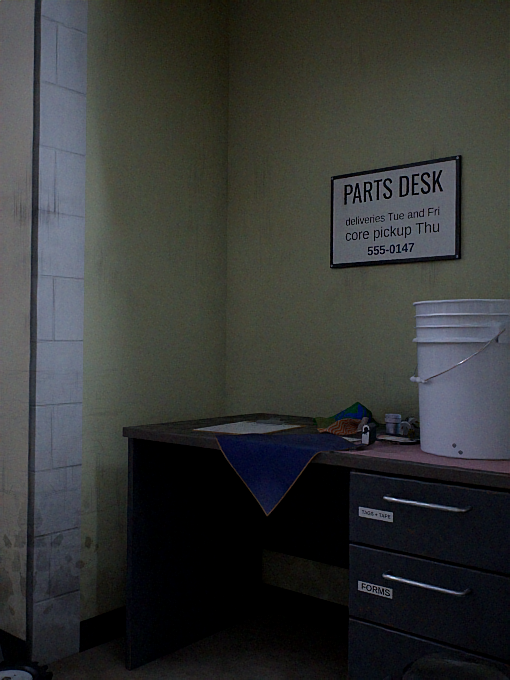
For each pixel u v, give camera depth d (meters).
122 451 2.513
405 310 2.412
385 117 2.473
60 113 2.321
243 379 2.862
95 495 2.424
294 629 2.581
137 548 2.264
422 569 1.597
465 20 2.294
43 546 2.270
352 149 2.556
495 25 2.232
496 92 2.226
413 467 1.621
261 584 2.731
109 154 2.472
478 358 1.660
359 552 1.700
